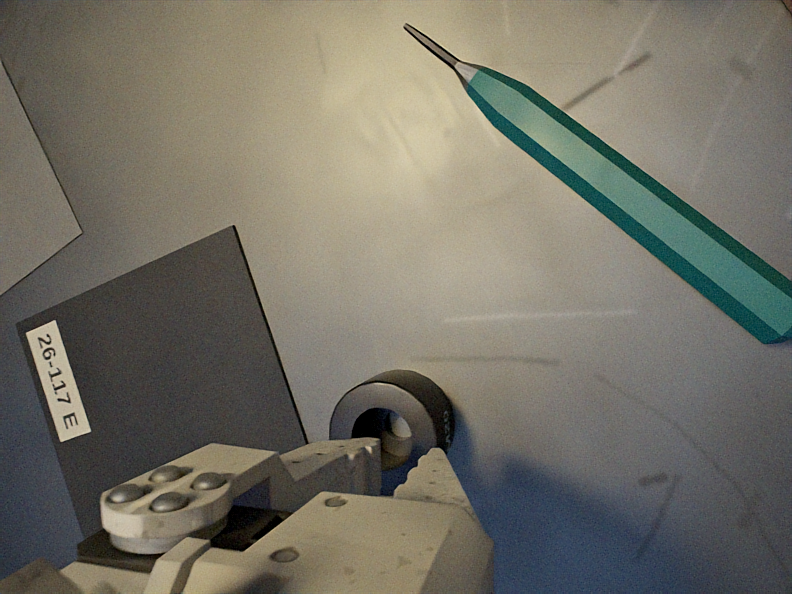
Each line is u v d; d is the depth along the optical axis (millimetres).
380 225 224
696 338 193
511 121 193
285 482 137
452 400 219
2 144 277
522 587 216
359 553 97
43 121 270
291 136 233
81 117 263
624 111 196
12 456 289
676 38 190
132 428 263
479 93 197
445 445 209
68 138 266
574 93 200
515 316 211
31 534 288
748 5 183
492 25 207
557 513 210
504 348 212
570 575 210
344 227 228
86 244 267
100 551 107
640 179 184
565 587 211
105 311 263
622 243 198
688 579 198
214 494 111
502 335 212
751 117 185
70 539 281
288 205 235
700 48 188
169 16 246
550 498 211
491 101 195
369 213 225
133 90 254
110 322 263
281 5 231
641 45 193
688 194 191
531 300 209
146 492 113
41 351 276
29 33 269
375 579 89
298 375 238
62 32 264
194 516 106
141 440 262
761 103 183
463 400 218
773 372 187
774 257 185
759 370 188
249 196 240
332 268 231
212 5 240
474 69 199
